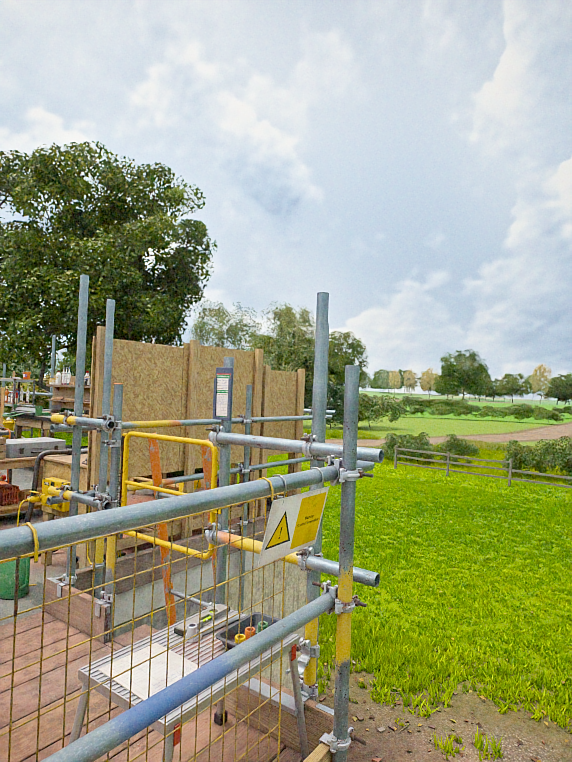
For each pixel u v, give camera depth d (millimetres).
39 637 2637
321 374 1935
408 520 15195
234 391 4532
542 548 12874
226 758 1822
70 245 31652
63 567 3651
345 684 1621
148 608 3549
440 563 11421
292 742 1891
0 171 31568
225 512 2211
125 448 2642
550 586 10230
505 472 25201
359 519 15199
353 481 1639
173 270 38441
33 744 1858
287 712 1910
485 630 8205
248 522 4292
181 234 33880
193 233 36314
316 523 1614
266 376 4832
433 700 6235
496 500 18720
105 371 3155
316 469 1591
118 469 2699
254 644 1333
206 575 4015
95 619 2651
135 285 34177
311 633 1911
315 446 1866
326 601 1628
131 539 3675
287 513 1454
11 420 8433
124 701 1362
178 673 1478
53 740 1882
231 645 1610
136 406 3664
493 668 7056
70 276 32860
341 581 1633
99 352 3359
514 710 6147
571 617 8799
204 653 1602
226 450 2214
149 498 5993
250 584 4560
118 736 982
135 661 1534
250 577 4559
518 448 24377
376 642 7623
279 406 5091
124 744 1875
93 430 3364
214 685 1436
